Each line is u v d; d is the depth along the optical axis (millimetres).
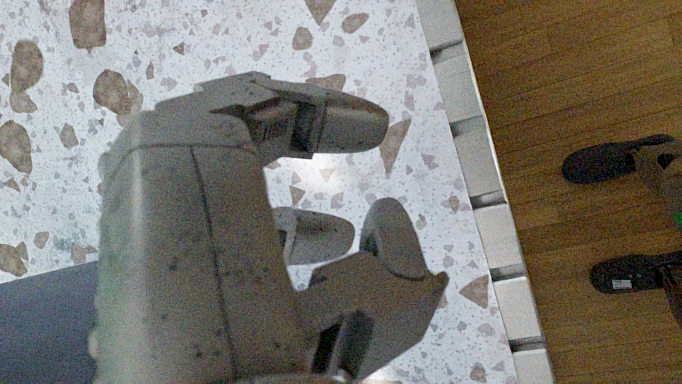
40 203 418
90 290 280
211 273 88
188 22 342
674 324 931
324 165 323
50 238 420
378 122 183
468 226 296
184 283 85
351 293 122
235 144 116
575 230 967
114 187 102
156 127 112
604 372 988
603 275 941
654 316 941
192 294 85
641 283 899
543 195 978
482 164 289
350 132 178
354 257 142
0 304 243
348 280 127
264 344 84
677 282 792
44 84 396
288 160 331
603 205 943
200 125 118
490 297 298
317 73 315
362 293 123
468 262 300
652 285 885
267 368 82
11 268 444
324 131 174
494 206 291
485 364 305
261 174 114
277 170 335
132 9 356
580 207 958
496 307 298
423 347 318
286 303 93
